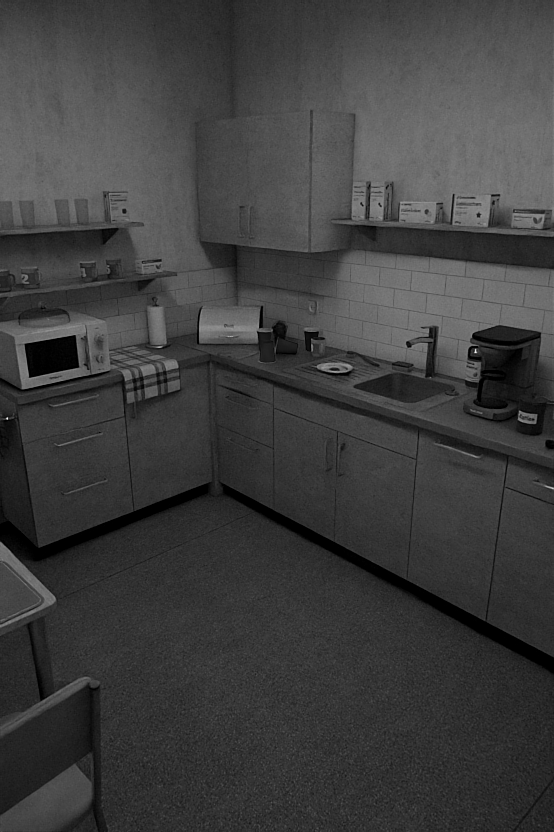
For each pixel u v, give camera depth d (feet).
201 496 12.893
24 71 9.915
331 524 10.580
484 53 8.780
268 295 13.188
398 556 9.627
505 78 8.654
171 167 12.062
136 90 11.215
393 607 9.537
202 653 8.639
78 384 10.154
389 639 8.879
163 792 6.688
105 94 10.862
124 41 10.853
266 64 11.746
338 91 10.714
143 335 12.553
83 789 5.067
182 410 11.822
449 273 9.969
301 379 10.276
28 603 5.774
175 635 8.981
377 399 9.295
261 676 8.234
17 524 11.049
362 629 9.078
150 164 11.754
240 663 8.457
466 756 7.082
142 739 7.321
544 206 8.680
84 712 4.526
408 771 6.907
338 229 10.986
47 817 4.842
